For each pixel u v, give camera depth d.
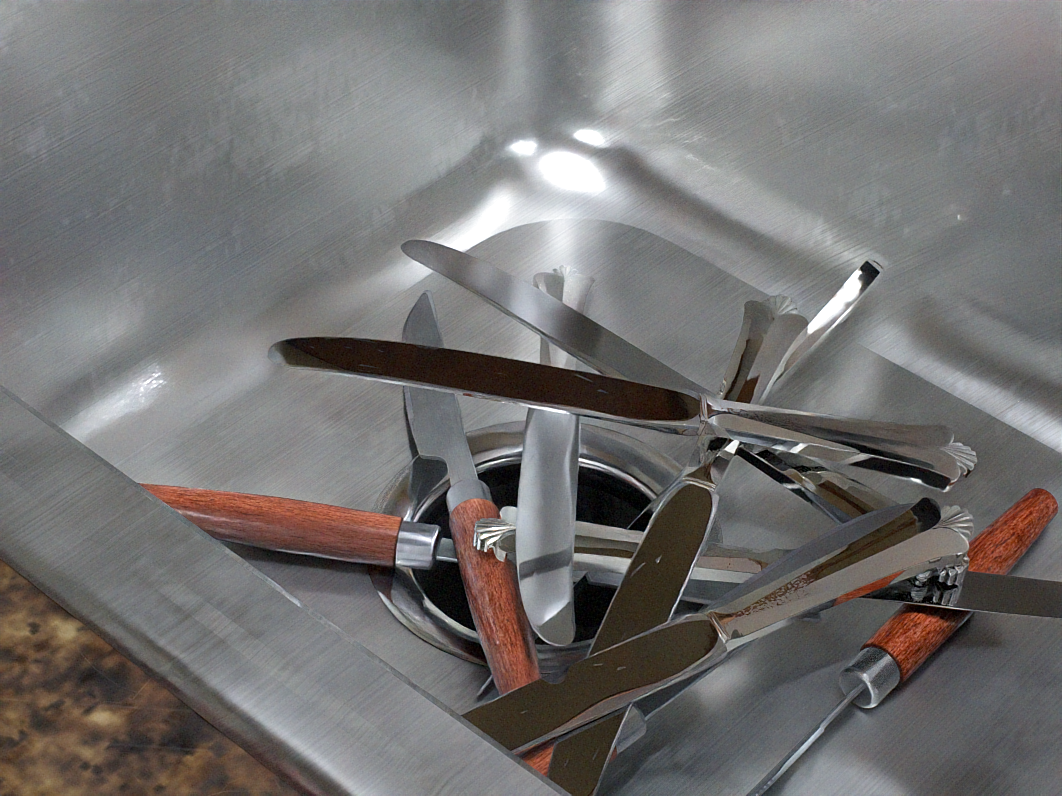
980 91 0.762
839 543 0.702
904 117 0.790
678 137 0.870
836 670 0.704
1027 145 0.759
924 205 0.801
